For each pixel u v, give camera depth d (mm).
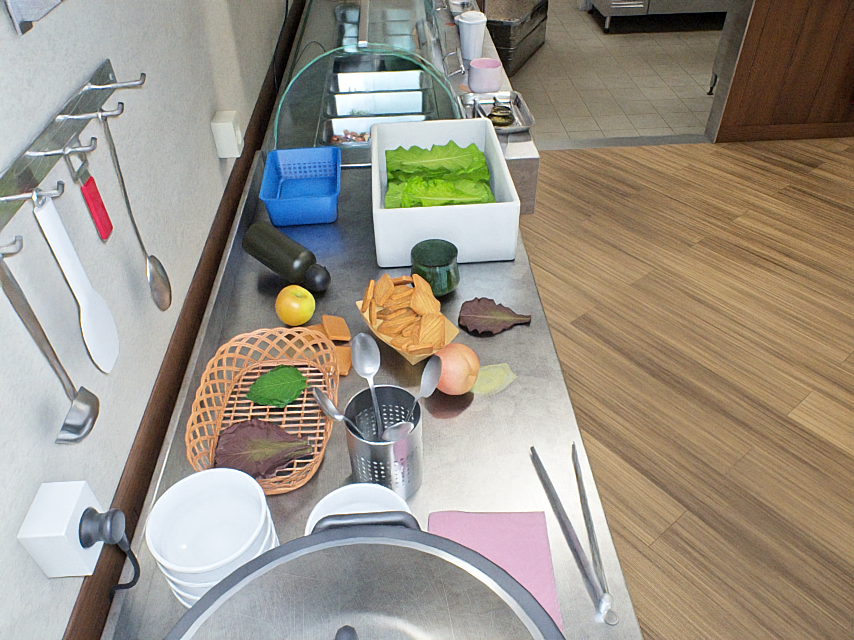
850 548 1745
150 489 840
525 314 1185
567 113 3923
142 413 882
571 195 3184
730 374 2243
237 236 1310
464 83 2043
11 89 620
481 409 1013
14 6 619
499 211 1235
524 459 939
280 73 2093
